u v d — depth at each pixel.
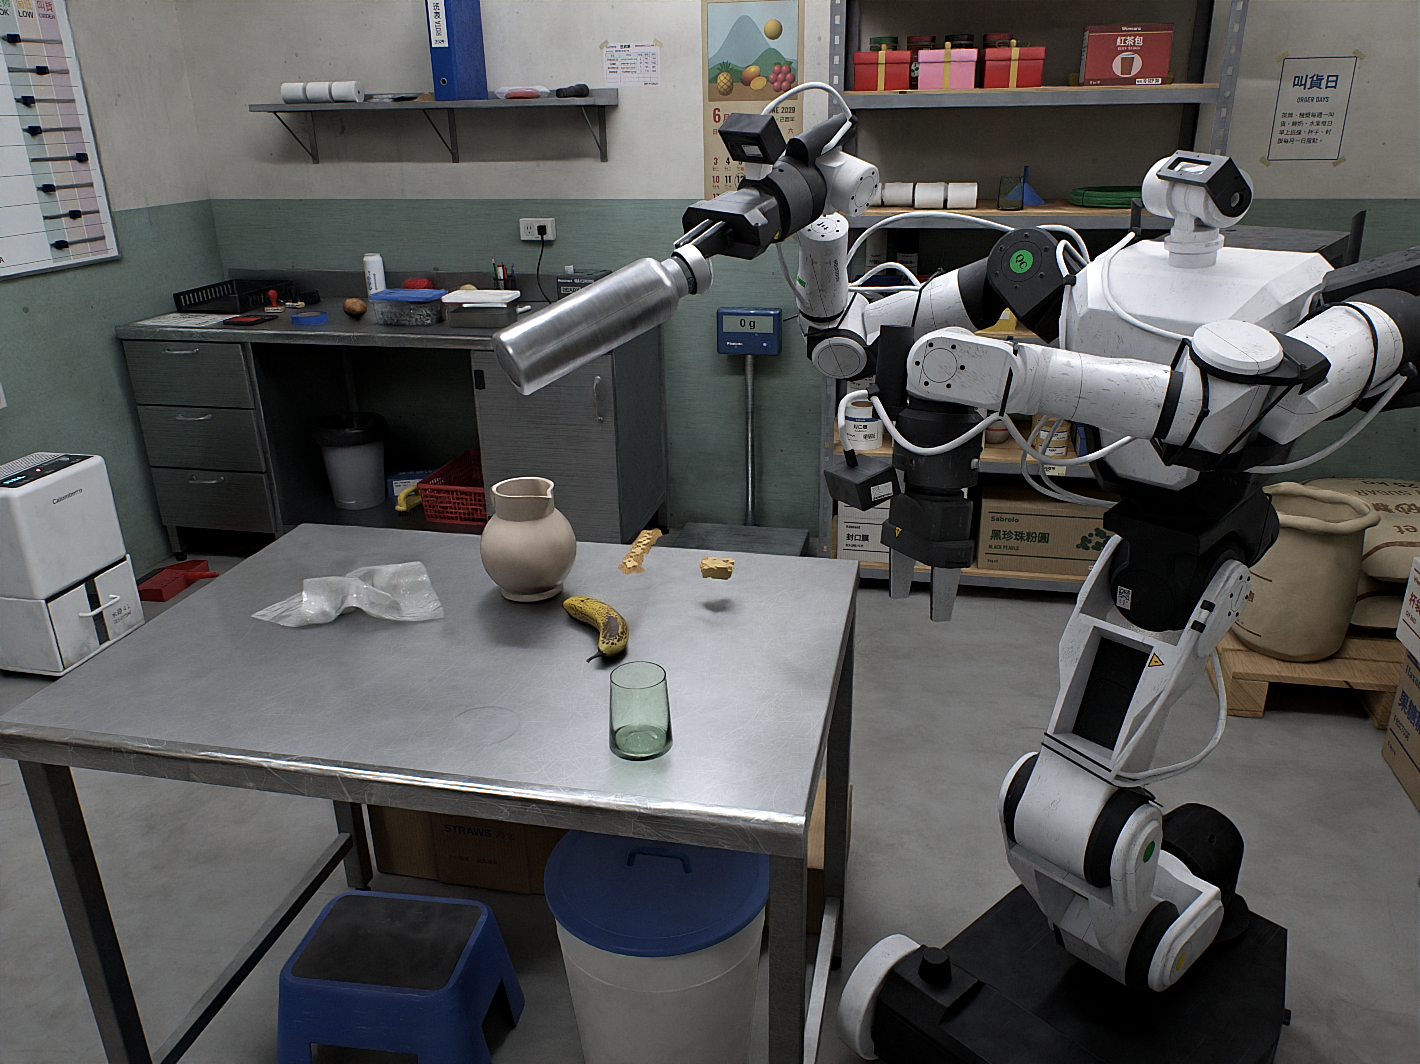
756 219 1.208
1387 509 2.976
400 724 1.276
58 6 3.224
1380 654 2.768
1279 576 2.668
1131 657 1.409
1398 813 2.360
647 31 3.421
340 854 2.049
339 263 3.938
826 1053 1.787
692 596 1.597
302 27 3.650
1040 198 3.178
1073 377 1.004
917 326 1.470
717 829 1.103
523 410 3.296
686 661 1.410
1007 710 2.788
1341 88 3.079
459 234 3.800
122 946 2.046
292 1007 1.666
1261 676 2.690
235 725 1.280
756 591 1.610
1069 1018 1.635
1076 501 1.476
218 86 3.790
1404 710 2.451
